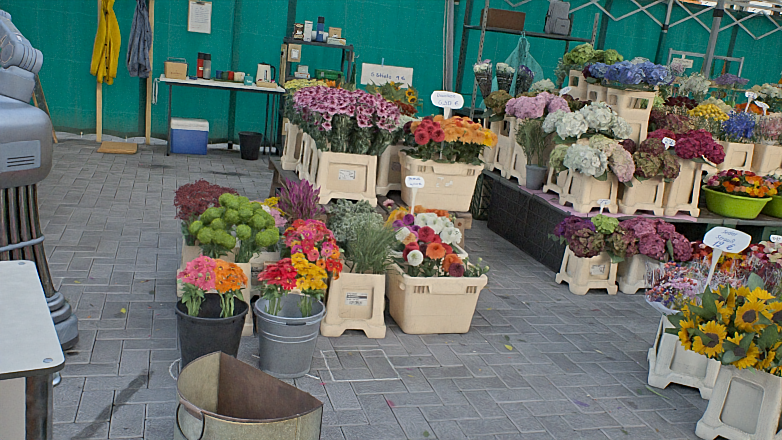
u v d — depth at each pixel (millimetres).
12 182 2566
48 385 947
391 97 5348
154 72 7601
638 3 8961
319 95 4169
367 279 3277
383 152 4673
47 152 2666
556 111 4967
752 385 2647
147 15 7203
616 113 4758
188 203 3402
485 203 5913
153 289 3621
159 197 5473
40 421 952
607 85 5219
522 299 4101
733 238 3191
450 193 4435
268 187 6272
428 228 3547
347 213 3568
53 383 1009
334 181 4307
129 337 3048
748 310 2528
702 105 5380
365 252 3246
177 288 3589
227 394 2415
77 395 2551
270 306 2834
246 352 3031
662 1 9179
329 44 7486
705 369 3117
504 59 8651
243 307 2866
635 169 4547
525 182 5250
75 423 2380
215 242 3028
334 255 3192
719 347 2484
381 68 5825
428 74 8447
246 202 3253
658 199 4694
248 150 7392
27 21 7137
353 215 3678
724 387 2701
